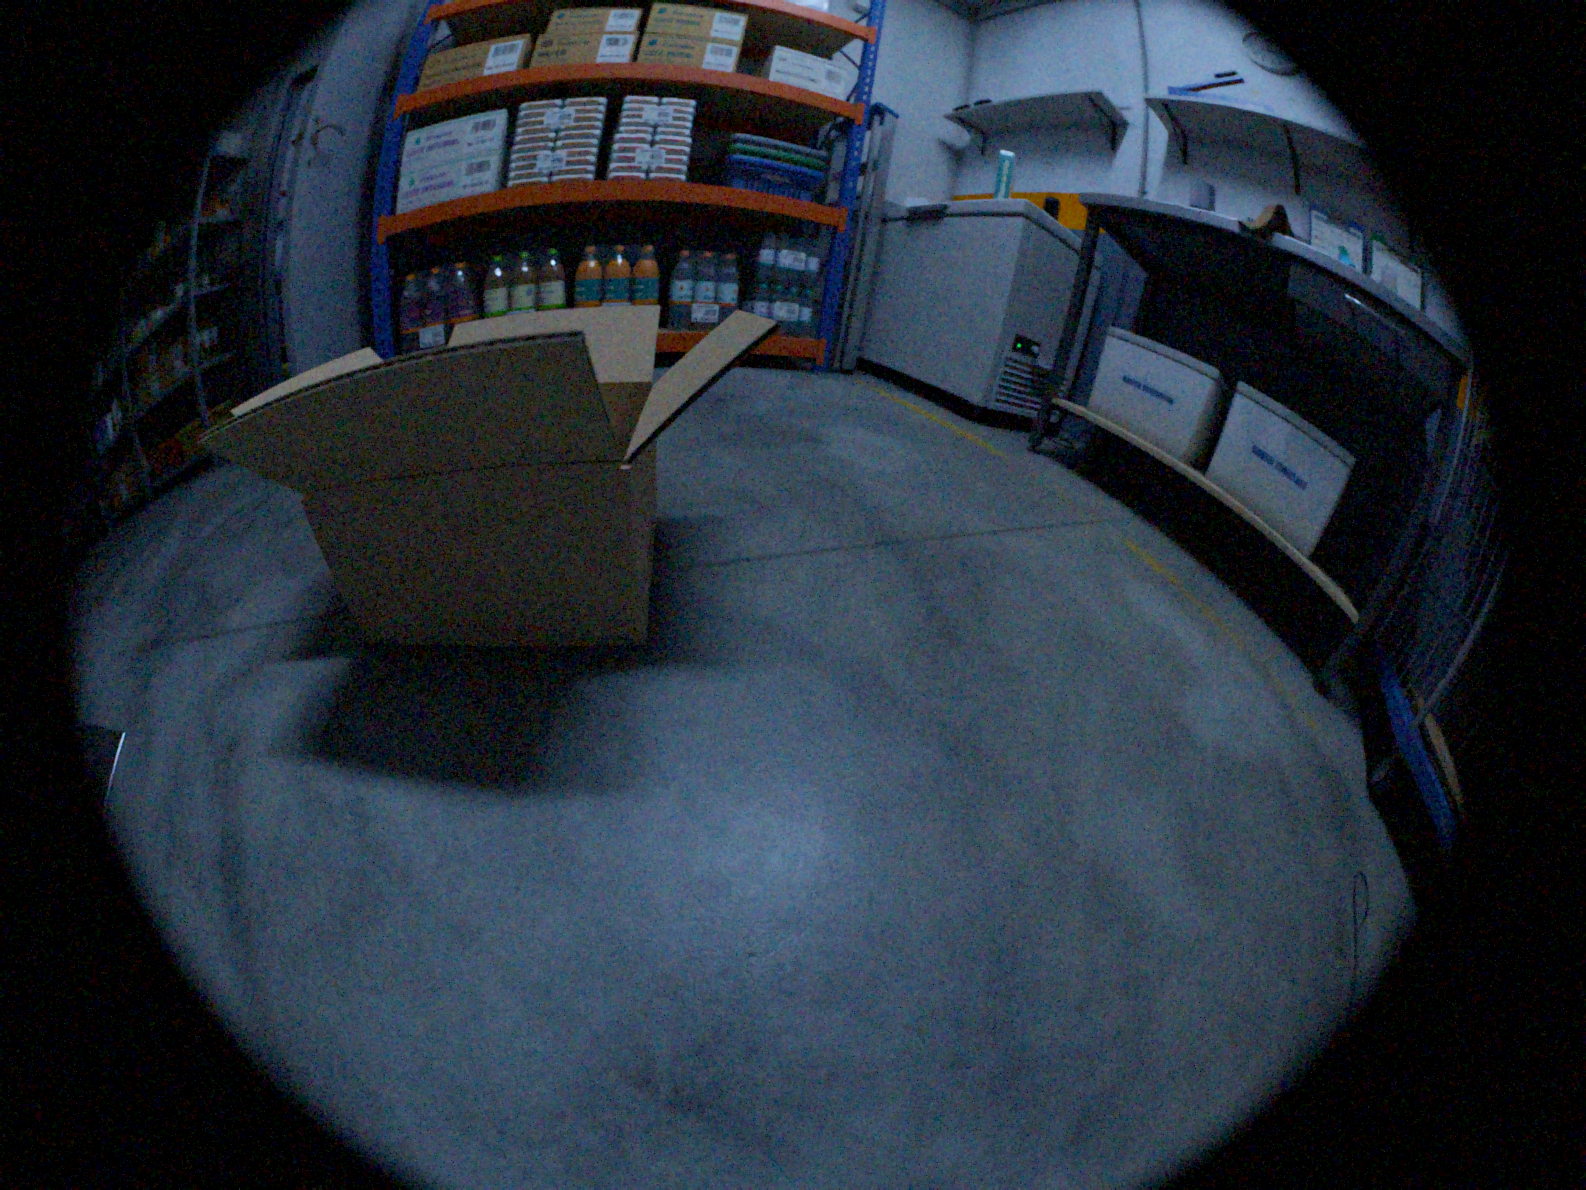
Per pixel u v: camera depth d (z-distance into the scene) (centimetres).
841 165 134.8
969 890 20.7
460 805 20.1
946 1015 13.7
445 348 11.4
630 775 25.4
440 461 20.1
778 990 15.4
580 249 131.3
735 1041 12.5
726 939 17.7
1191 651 43.8
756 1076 10.7
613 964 15.1
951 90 111.3
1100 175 84.6
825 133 125.2
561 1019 11.3
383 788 18.5
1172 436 79.2
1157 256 72.5
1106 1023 10.3
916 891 20.8
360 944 9.0
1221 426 84.7
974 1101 8.2
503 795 21.8
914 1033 12.9
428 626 28.7
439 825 18.4
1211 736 30.7
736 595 42.3
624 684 31.6
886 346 164.7
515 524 25.6
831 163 131.7
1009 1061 10.1
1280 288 34.7
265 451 11.0
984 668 38.0
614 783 24.7
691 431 81.6
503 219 104.6
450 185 64.2
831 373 167.8
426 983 9.6
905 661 37.7
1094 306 118.8
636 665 33.3
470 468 22.2
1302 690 37.1
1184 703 35.1
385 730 22.1
